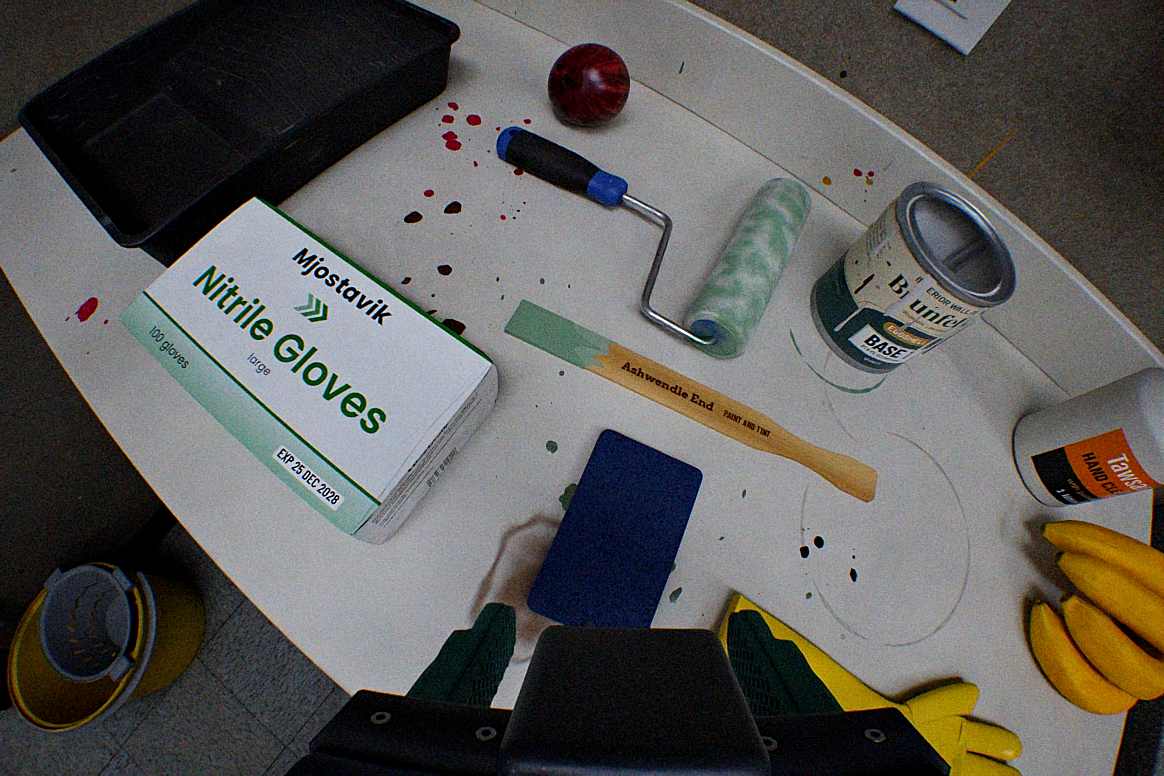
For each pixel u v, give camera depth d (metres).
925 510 0.336
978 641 0.300
